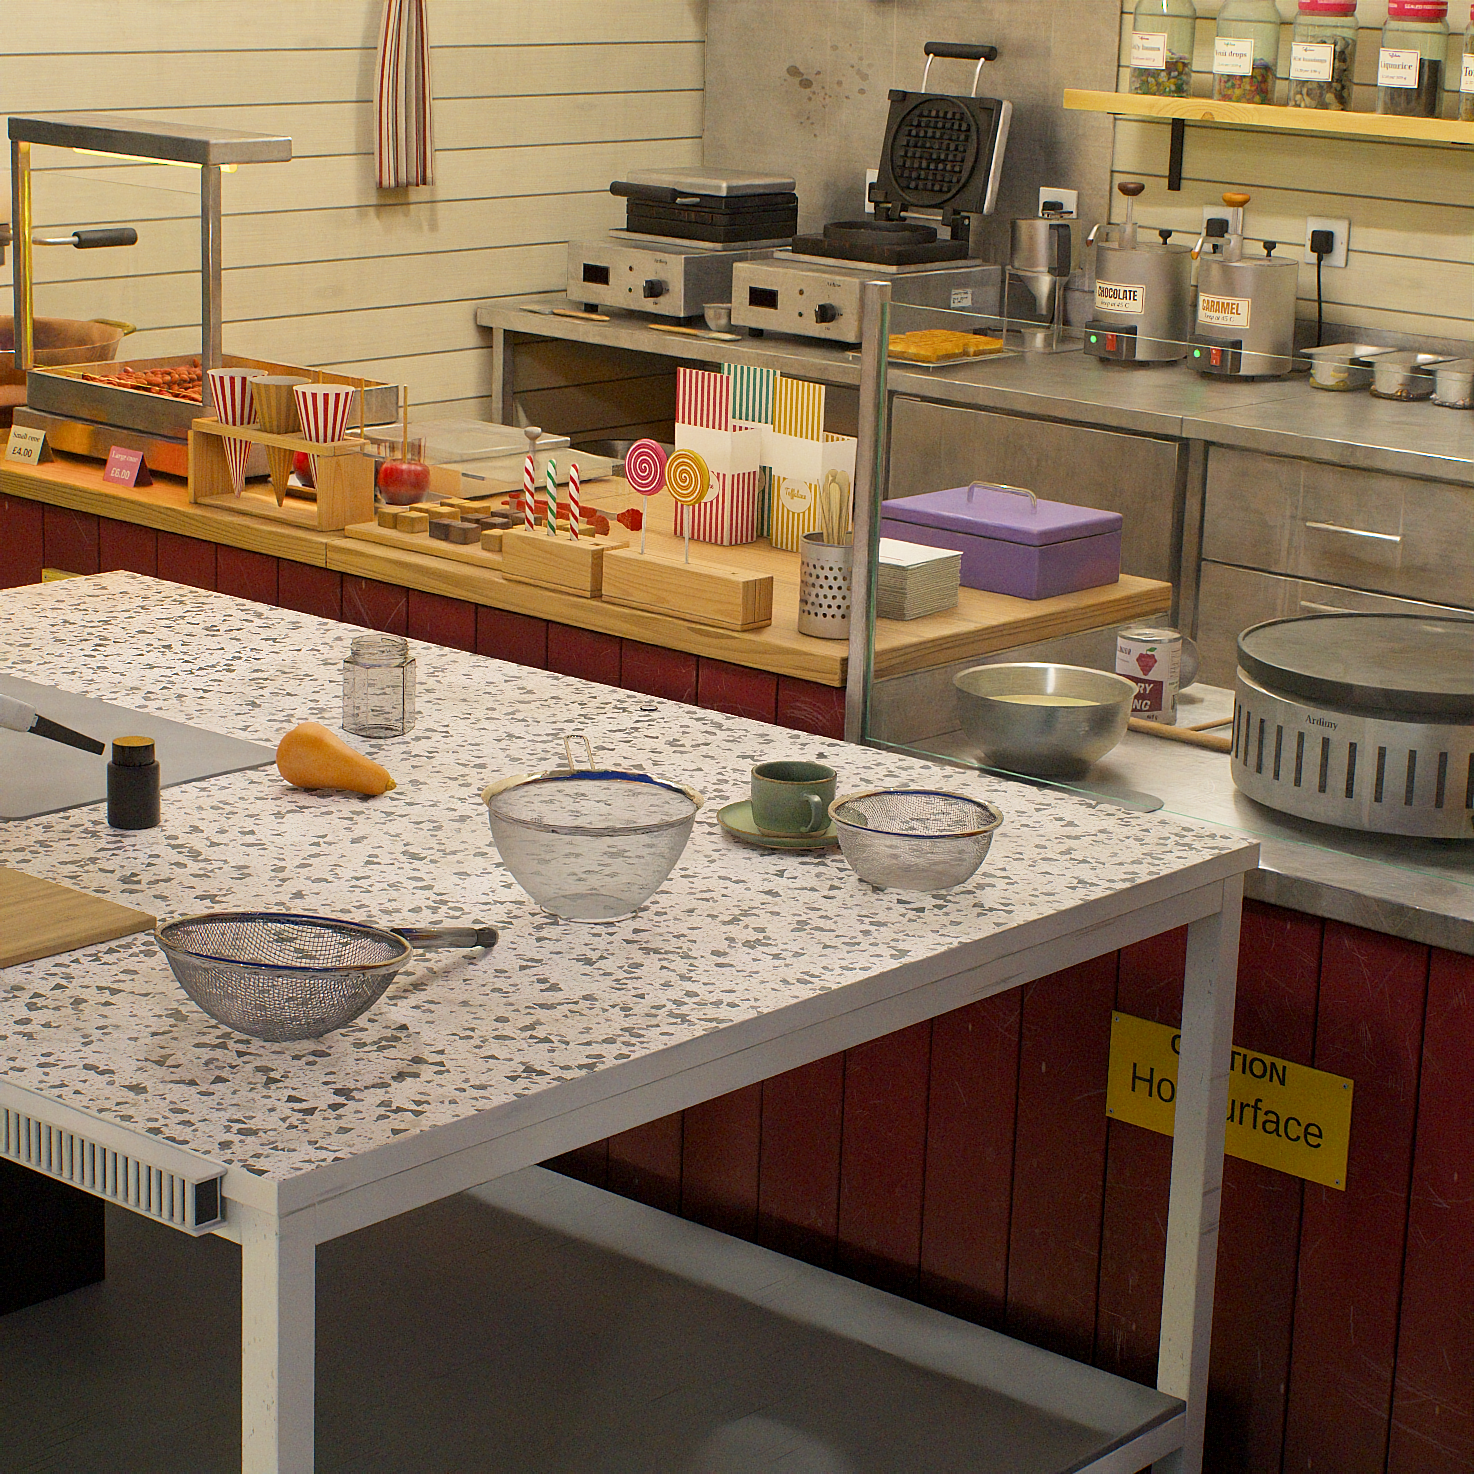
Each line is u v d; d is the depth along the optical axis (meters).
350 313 6.388
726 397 4.431
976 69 6.386
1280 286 5.932
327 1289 3.727
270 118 6.159
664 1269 3.811
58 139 4.823
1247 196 5.910
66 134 4.809
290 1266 2.492
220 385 4.574
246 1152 2.506
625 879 3.211
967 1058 3.854
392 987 2.882
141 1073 2.660
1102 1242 3.768
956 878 3.183
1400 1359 3.532
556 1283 3.763
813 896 3.178
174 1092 2.622
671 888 3.188
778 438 4.444
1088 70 6.349
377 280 6.423
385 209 6.405
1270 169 6.133
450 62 6.458
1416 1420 3.531
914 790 3.293
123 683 3.893
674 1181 4.198
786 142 6.857
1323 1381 3.601
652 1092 2.773
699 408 4.465
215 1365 3.531
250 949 2.819
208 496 4.649
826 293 6.157
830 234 6.314
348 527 4.445
